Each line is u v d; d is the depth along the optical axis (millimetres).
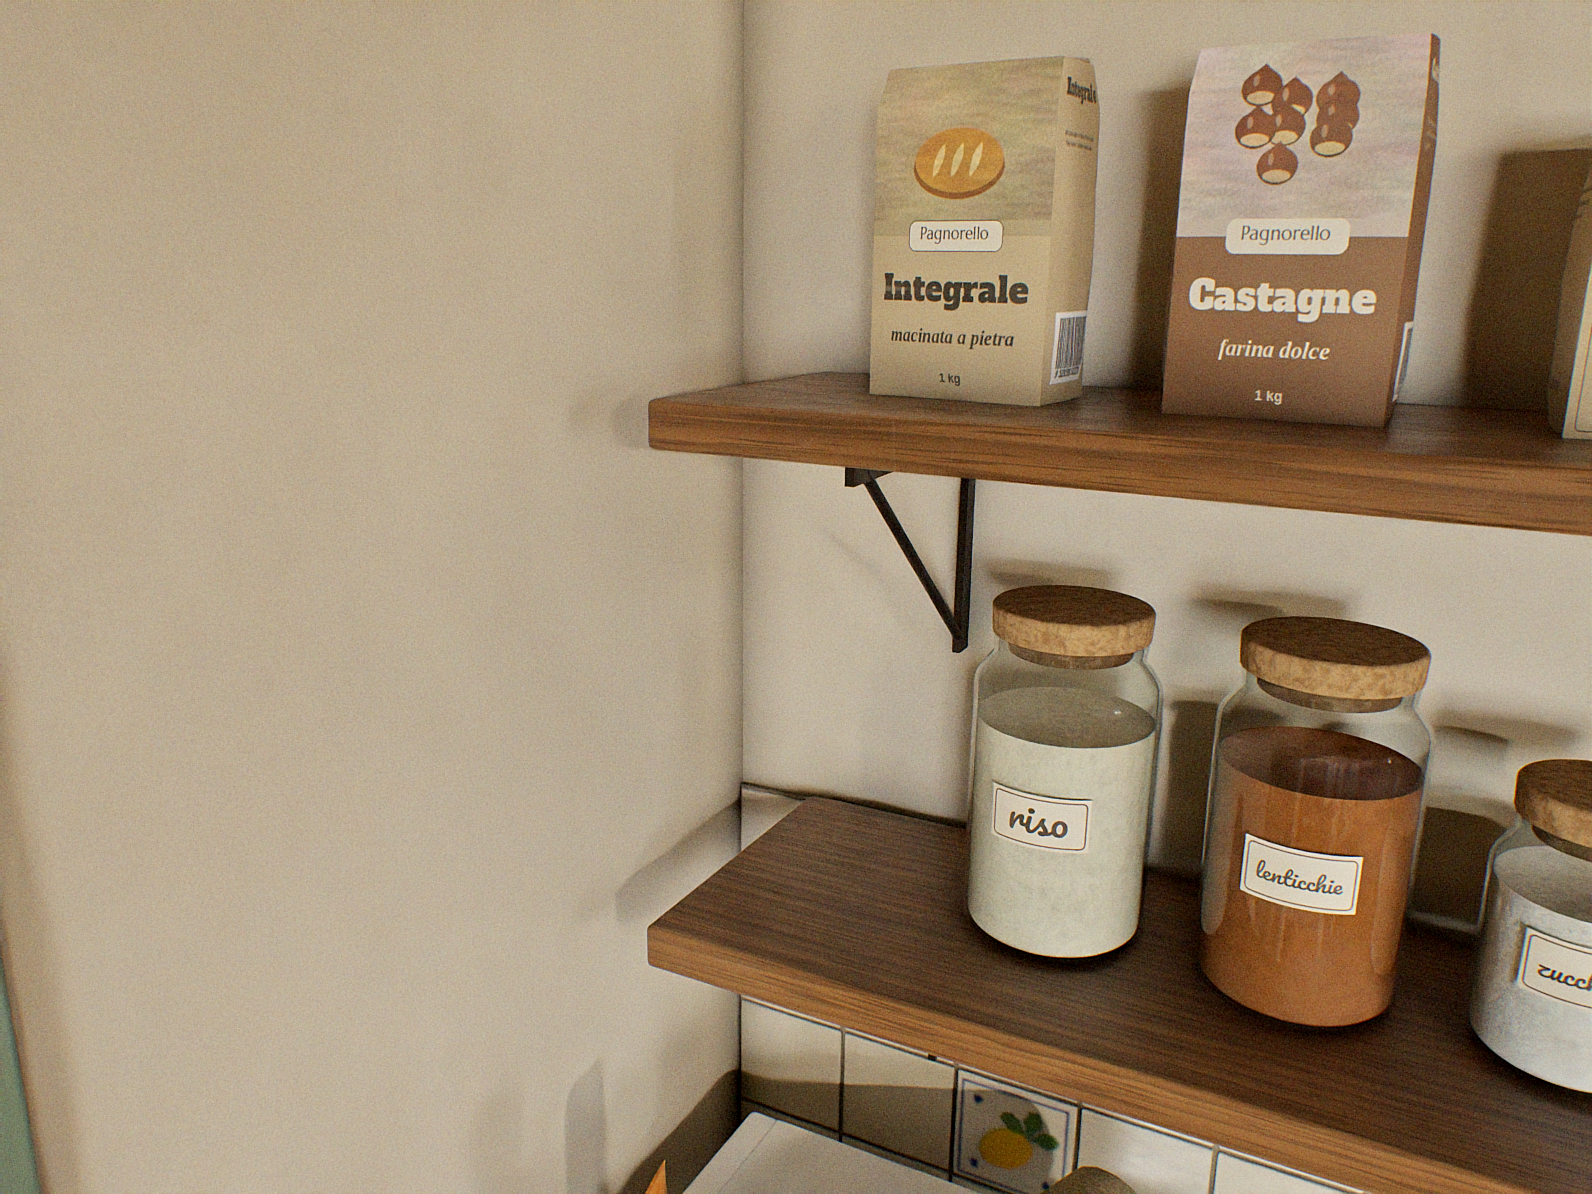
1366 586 796
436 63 651
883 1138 1063
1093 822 740
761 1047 1104
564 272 765
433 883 730
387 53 621
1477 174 720
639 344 845
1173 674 867
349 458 633
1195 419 666
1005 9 822
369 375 637
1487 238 724
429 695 707
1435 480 548
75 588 512
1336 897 672
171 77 521
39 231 481
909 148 725
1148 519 852
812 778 1028
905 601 952
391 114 628
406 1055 728
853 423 673
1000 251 706
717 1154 963
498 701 761
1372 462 558
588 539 822
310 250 595
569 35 741
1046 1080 694
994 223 705
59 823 519
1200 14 768
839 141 895
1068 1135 976
